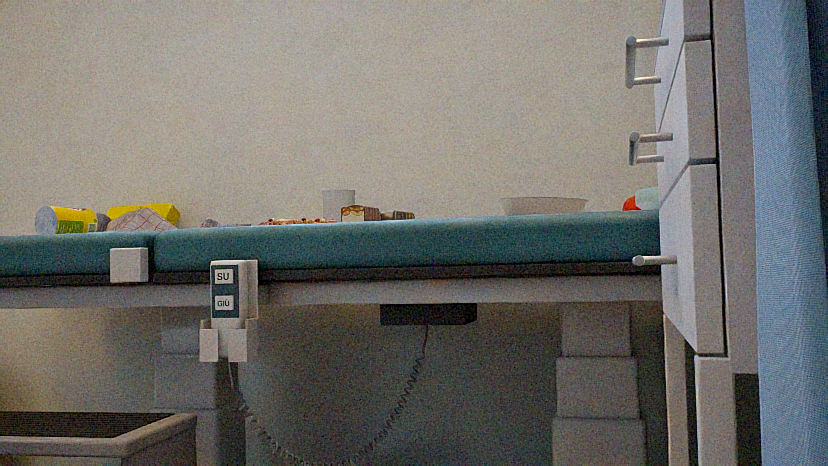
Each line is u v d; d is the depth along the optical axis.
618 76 1.788
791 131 0.360
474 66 1.874
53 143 2.170
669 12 0.711
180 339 1.578
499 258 1.141
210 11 2.061
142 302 1.350
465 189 1.869
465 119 1.875
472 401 1.845
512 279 1.189
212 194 2.039
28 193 2.185
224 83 2.042
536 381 1.809
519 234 1.132
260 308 1.992
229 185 2.028
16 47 2.214
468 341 1.853
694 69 0.570
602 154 1.790
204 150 2.050
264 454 1.975
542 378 1.806
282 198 1.988
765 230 0.399
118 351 2.093
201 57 2.063
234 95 2.034
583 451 1.350
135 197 2.097
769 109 0.389
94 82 2.144
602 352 1.367
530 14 1.845
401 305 1.318
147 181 2.090
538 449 1.802
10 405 2.174
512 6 1.856
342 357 1.932
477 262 1.151
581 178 1.800
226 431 1.557
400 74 1.921
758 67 0.404
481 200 1.858
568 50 1.819
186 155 2.063
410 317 1.313
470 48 1.878
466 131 1.873
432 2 1.907
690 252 0.581
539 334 1.811
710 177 0.565
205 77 2.057
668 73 0.755
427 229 1.168
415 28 1.915
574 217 1.118
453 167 1.878
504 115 1.851
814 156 0.336
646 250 1.087
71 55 2.166
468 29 1.881
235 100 2.032
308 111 1.979
